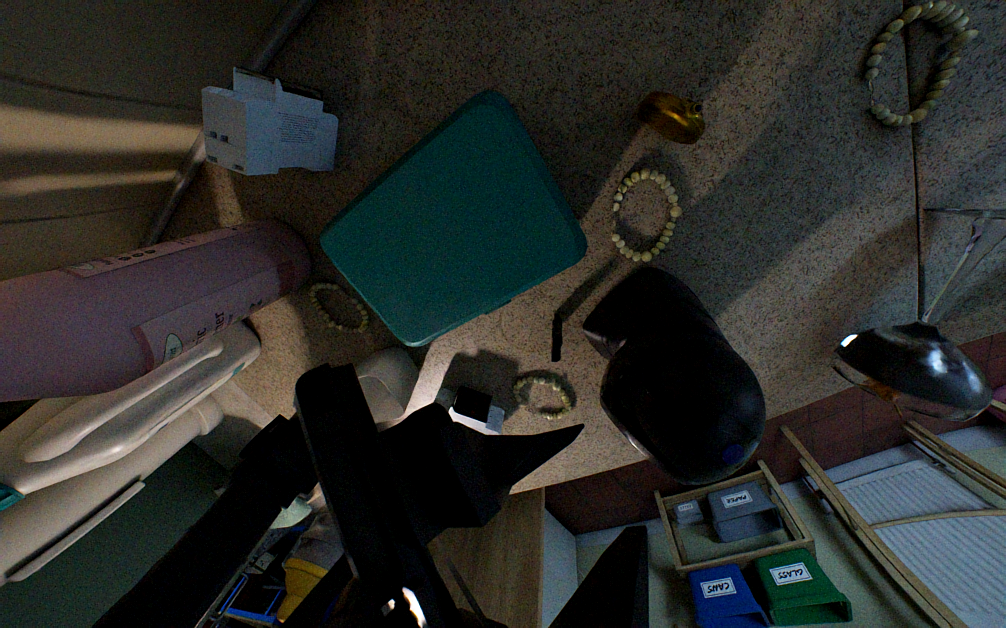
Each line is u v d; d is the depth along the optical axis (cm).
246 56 20.1
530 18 18.3
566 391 32.3
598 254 25.0
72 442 17.8
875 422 133.0
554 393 32.7
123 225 25.8
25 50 12.0
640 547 9.7
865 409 130.1
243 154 16.3
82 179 18.8
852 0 14.9
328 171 24.9
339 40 20.2
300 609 5.9
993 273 20.3
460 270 19.3
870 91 16.5
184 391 26.3
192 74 18.3
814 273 22.9
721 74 18.1
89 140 16.9
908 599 102.1
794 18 15.9
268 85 16.3
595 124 20.7
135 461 38.4
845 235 21.2
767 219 21.7
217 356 30.1
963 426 126.7
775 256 22.9
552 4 17.8
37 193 17.4
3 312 10.9
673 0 16.7
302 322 33.2
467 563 134.9
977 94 15.8
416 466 6.9
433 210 17.7
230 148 16.2
